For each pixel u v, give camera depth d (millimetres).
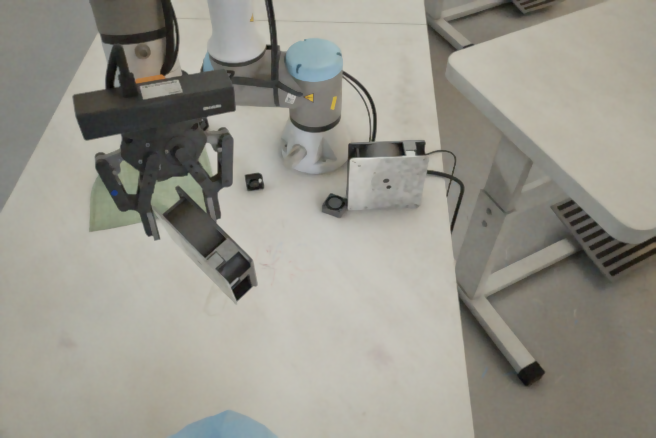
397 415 704
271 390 725
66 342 768
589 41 1217
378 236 883
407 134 1031
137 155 533
